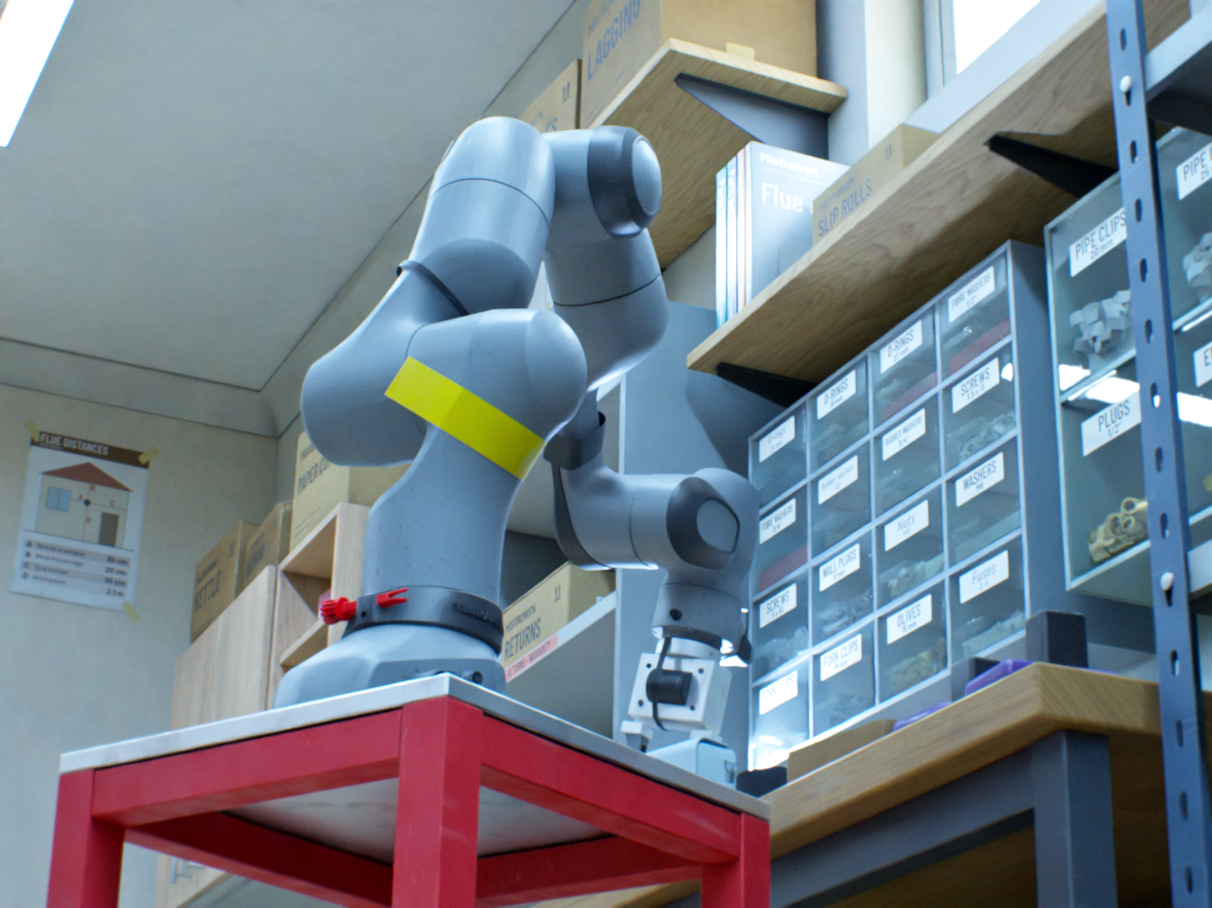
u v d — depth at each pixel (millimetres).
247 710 4651
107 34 4491
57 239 5246
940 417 2696
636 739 2432
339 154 4894
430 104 4712
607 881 1897
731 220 3190
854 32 3474
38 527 5650
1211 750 1664
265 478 5966
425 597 1830
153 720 5597
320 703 1644
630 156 2163
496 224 2025
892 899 2099
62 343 5731
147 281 5426
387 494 1888
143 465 5831
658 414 3166
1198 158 2362
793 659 2902
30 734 5452
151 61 4577
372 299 5397
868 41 3437
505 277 2016
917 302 2975
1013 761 1669
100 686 5571
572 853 1923
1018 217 2773
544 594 3440
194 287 5450
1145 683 1642
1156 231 1720
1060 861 1584
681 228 3810
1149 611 2518
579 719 3508
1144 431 1683
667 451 3150
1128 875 2011
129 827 1782
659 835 1758
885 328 3043
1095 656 2506
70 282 5435
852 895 1888
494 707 1616
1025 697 1610
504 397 1888
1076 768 1607
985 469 2580
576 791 1672
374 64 4580
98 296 5498
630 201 2163
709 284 3771
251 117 4764
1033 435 2539
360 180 4991
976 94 3107
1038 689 1600
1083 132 2596
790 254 3135
